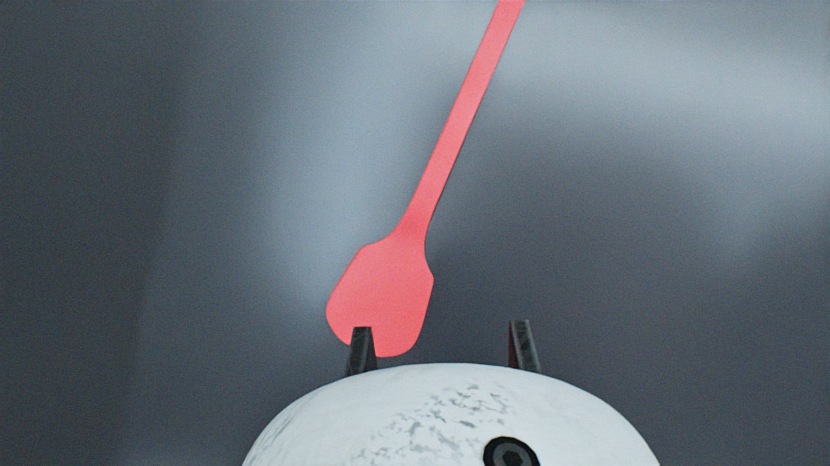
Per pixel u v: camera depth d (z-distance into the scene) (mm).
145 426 231
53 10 217
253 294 223
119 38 217
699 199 210
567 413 74
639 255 214
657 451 220
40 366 231
